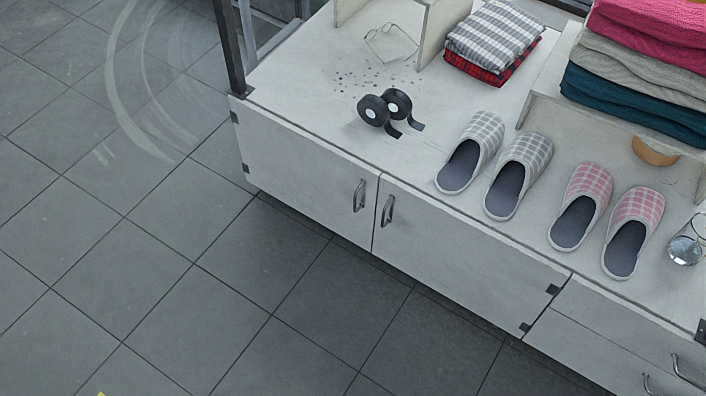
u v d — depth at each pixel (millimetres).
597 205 1194
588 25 1126
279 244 1741
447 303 1643
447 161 1323
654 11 1048
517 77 1513
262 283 1665
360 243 1629
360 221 1532
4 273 1663
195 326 1585
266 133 1479
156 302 1623
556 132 1404
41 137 1961
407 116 1378
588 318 1249
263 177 1682
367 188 1388
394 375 1520
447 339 1581
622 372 1328
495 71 1448
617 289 1163
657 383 1277
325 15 1640
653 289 1165
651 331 1153
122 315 1598
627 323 1180
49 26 2294
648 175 1334
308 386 1498
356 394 1490
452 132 1396
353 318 1610
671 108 1151
